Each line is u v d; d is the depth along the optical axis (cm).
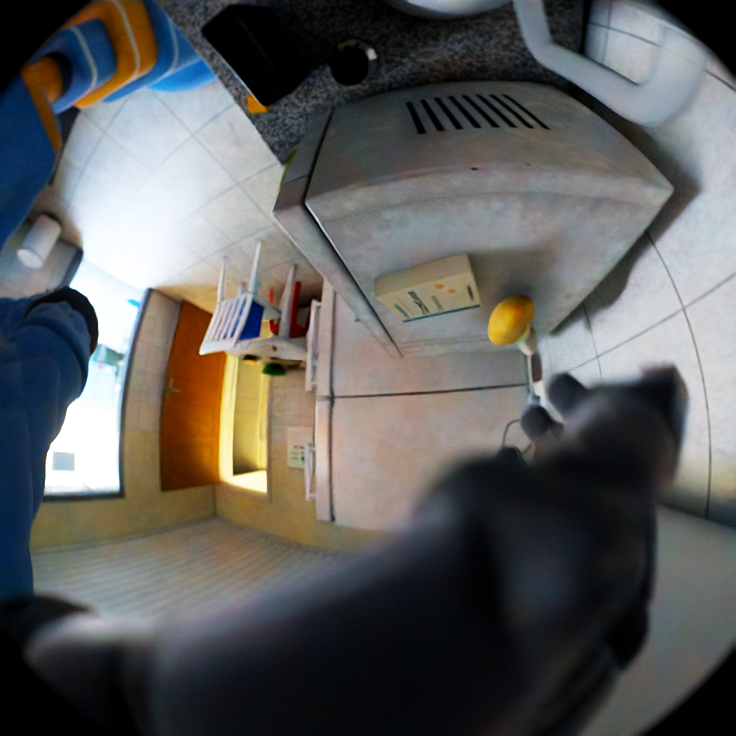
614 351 25.4
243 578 121.9
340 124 18.0
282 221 16.3
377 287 24.2
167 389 188.2
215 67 11.8
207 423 234.0
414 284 22.0
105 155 47.8
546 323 34.6
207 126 61.4
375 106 17.8
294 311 203.0
